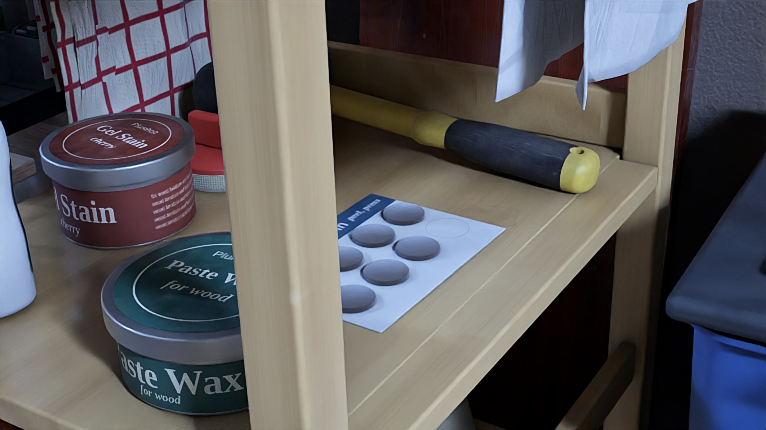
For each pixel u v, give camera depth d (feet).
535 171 2.219
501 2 2.977
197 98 2.533
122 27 2.485
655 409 3.499
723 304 1.709
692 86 2.834
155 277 1.667
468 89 2.556
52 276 1.975
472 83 2.544
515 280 1.913
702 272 1.800
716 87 2.978
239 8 1.091
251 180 1.176
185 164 2.062
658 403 3.484
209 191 2.278
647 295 2.478
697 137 3.063
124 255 2.038
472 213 2.151
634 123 2.328
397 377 1.661
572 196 2.206
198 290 1.628
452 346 1.732
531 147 2.228
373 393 1.626
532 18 1.511
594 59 1.480
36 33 3.358
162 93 2.607
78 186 2.007
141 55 2.542
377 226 2.083
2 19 3.473
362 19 3.233
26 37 3.228
